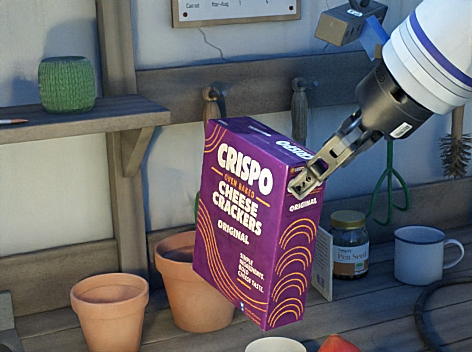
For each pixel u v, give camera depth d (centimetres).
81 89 104.6
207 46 128.3
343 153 76.8
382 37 77.7
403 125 77.2
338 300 126.0
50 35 117.5
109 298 114.6
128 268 126.6
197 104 126.0
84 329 108.3
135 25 122.5
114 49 116.8
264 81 129.9
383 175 136.9
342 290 129.6
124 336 107.7
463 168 146.9
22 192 121.6
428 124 151.0
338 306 123.9
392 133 77.9
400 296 126.8
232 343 113.2
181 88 124.2
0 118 103.8
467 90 73.4
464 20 69.3
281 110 132.6
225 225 94.5
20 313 123.0
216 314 115.5
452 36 70.2
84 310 105.5
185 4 123.5
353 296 127.9
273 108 131.9
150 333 116.8
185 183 132.8
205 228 98.6
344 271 132.5
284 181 84.3
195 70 124.4
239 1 127.1
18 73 116.9
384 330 115.7
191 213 134.6
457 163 144.9
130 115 103.7
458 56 70.6
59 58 106.2
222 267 96.2
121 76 118.2
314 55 133.2
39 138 99.4
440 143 144.6
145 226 131.7
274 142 89.8
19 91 117.6
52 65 103.2
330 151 77.8
